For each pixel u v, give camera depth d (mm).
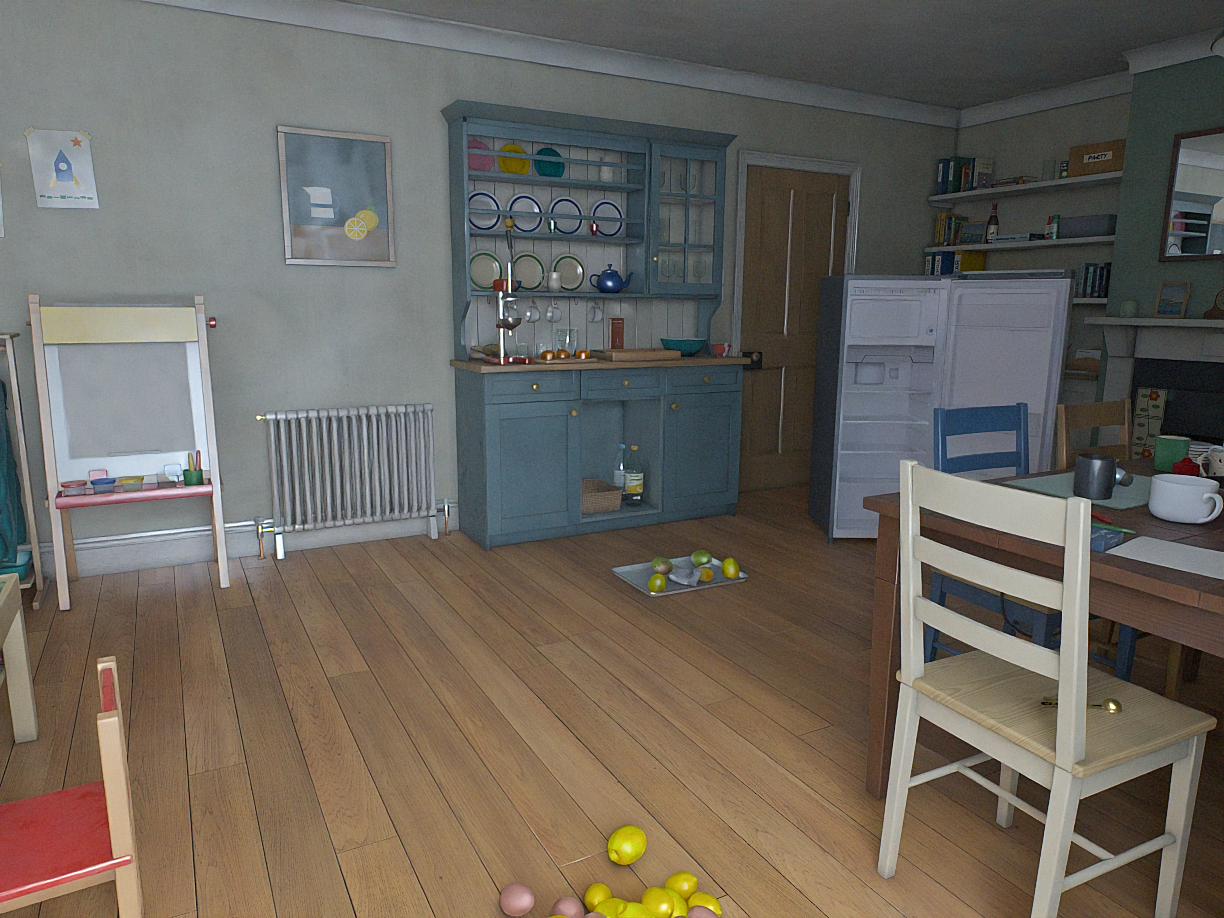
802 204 5119
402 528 4230
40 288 3354
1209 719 1511
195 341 3378
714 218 4533
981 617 3206
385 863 1775
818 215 5205
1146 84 4230
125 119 3394
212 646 2879
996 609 2236
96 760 2163
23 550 3465
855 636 3015
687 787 2065
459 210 3946
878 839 1869
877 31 3955
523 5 3648
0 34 3161
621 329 4551
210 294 3650
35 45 3216
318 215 3795
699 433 4480
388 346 4058
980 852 1827
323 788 2047
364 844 1838
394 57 3847
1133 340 4342
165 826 1895
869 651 2882
